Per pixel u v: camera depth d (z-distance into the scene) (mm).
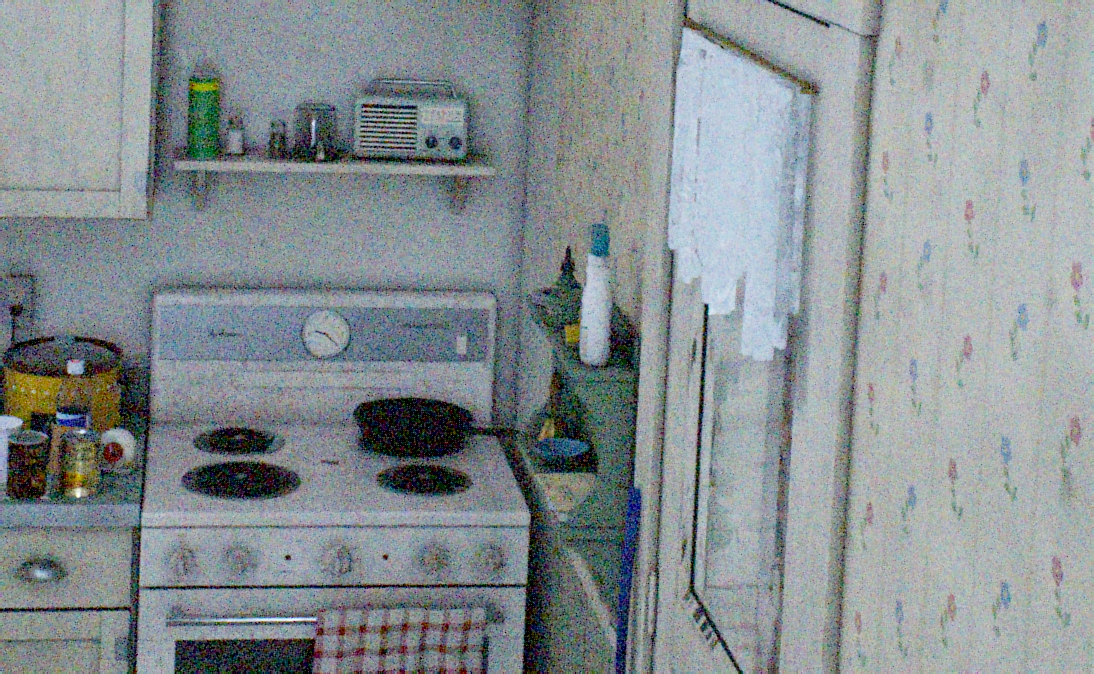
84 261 4897
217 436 4751
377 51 4926
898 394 2377
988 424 2115
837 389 2533
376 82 4858
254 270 4947
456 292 4975
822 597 2569
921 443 2301
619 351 3792
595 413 3672
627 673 3637
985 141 2141
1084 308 1900
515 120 4982
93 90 4545
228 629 4348
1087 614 1882
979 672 2125
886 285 2426
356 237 4967
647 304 3560
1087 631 1881
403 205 4972
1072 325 1925
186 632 4339
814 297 2630
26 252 4880
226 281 4942
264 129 4914
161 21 4859
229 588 4344
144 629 4328
